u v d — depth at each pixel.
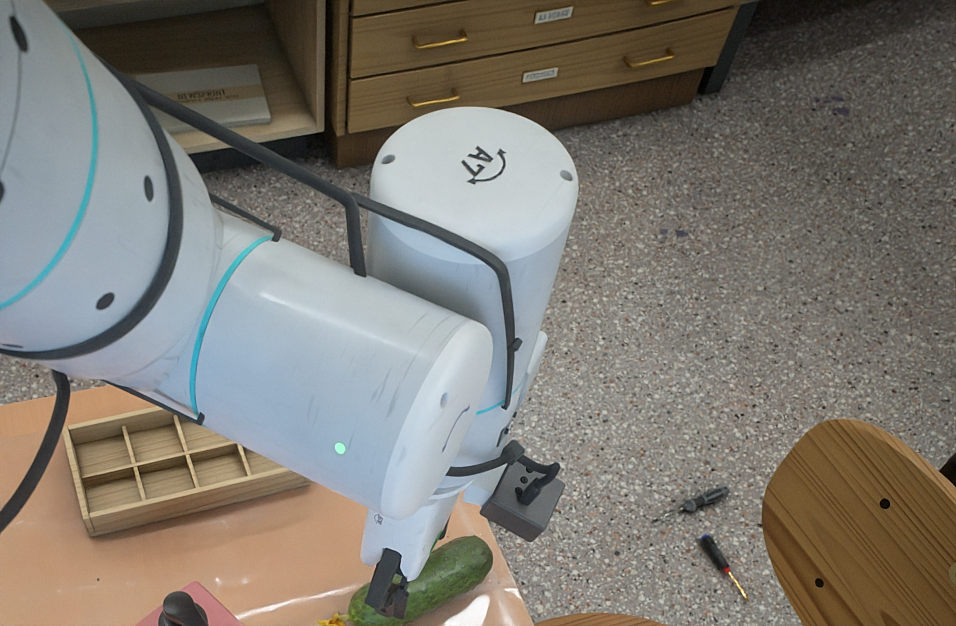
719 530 1.775
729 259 2.134
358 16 1.944
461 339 0.401
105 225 0.291
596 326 2.031
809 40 2.521
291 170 0.399
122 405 0.919
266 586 0.821
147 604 0.811
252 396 0.422
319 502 0.867
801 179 2.267
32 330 0.311
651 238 2.166
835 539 0.912
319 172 2.266
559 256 0.444
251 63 2.287
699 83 2.423
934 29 2.517
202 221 0.350
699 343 2.009
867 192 2.243
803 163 2.294
